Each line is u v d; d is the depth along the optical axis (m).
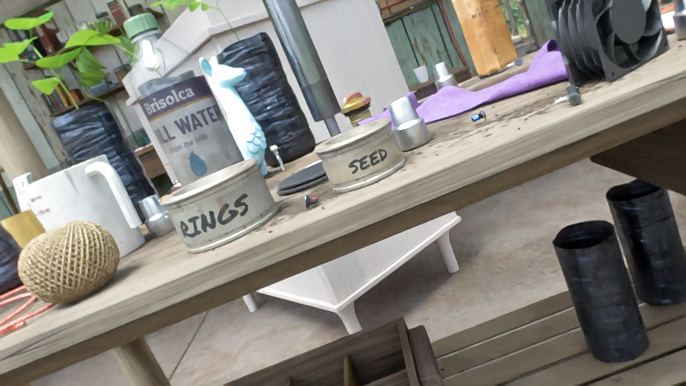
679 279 0.776
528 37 9.374
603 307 0.697
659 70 0.386
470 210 2.144
